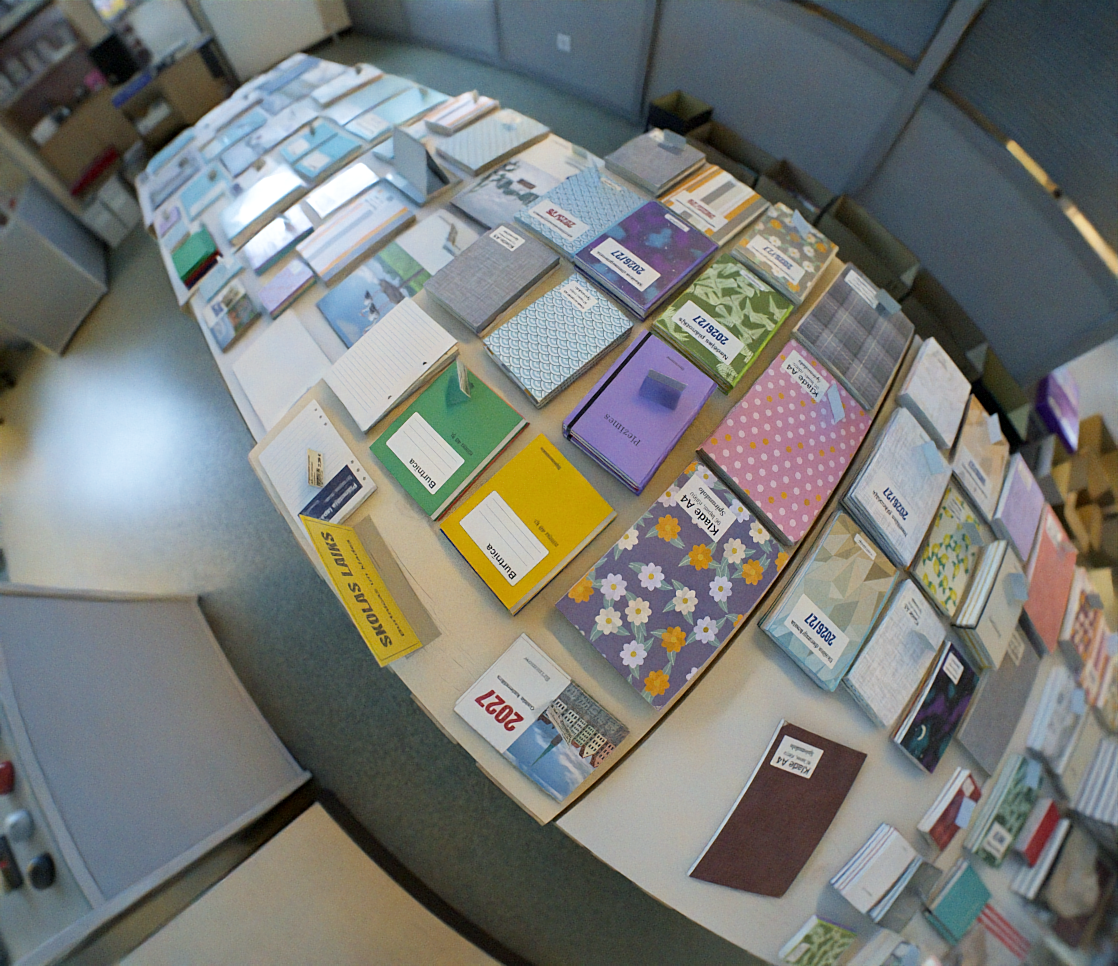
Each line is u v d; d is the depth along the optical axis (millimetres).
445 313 690
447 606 559
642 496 598
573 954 767
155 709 635
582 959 759
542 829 920
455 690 525
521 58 1773
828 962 321
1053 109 382
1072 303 636
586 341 636
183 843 431
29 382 1433
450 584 567
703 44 1113
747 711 509
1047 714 403
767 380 615
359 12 2106
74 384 1387
